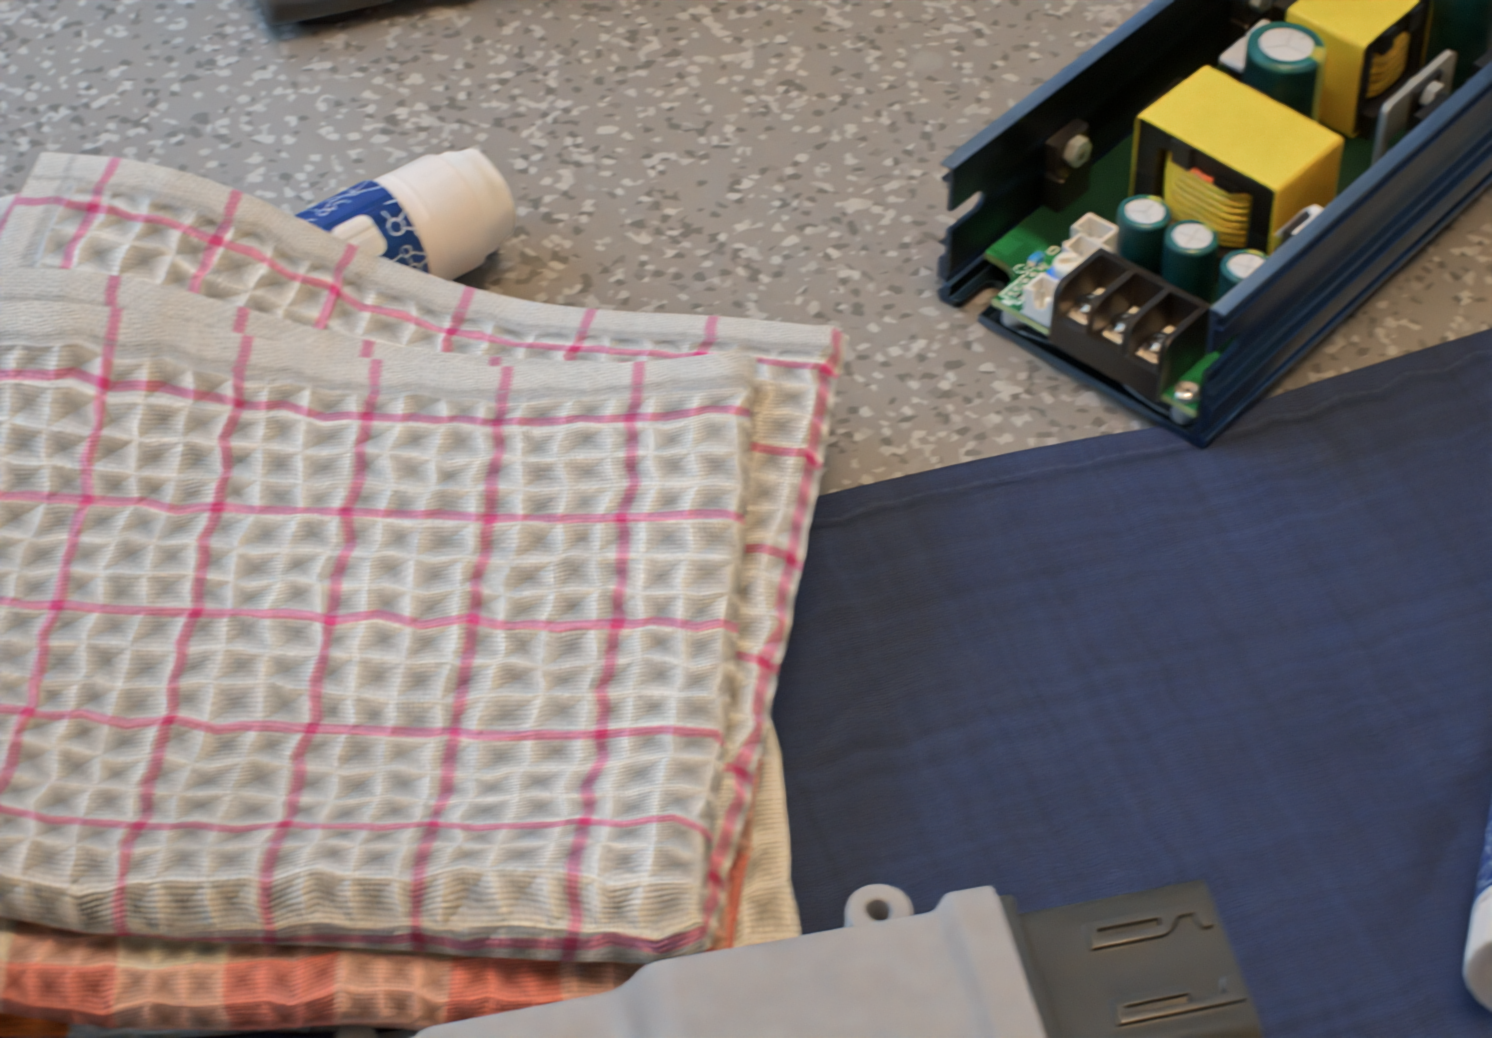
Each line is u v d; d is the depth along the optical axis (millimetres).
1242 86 615
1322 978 510
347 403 551
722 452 541
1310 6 637
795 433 552
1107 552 575
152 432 541
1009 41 679
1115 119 640
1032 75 671
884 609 564
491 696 506
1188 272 593
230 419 545
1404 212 616
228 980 475
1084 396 604
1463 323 621
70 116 657
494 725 502
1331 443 595
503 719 503
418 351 566
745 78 669
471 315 581
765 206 640
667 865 470
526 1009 461
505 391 555
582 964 476
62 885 473
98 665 509
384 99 662
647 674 509
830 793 535
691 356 558
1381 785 538
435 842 476
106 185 571
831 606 564
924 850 527
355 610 518
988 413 601
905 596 566
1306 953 513
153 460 538
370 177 644
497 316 582
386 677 508
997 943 461
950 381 606
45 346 546
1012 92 667
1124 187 635
